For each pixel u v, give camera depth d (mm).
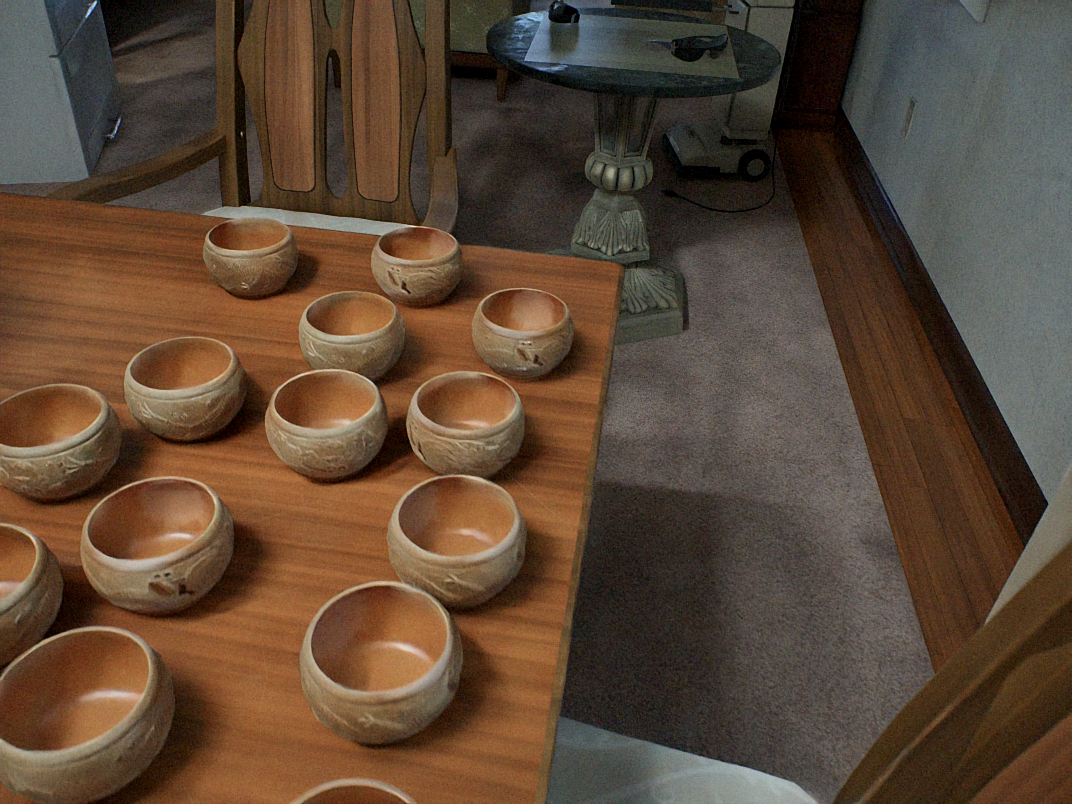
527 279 929
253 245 909
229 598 568
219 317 839
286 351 798
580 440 716
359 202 1635
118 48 4035
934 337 2311
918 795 670
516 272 940
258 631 548
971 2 2225
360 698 452
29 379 746
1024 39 2011
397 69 1511
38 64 2631
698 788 759
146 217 1002
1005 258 1989
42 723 480
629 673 1425
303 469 639
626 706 1376
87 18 2841
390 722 458
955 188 2323
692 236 2741
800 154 3400
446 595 541
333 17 3574
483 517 609
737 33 2101
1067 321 1698
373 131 1563
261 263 837
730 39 2053
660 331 2238
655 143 3385
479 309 767
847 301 2481
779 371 2156
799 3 2893
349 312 795
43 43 2602
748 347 2237
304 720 500
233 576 583
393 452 692
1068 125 1773
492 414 707
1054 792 504
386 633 534
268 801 461
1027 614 552
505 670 534
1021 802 528
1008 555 1701
